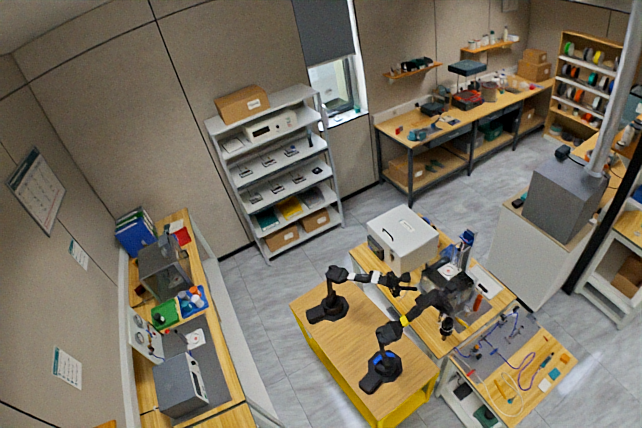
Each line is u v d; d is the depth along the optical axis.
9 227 1.213
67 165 2.156
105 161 2.464
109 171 2.528
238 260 3.656
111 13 1.862
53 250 1.557
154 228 2.806
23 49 1.657
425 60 3.215
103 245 2.307
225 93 2.664
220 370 1.732
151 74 2.275
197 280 2.320
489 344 1.622
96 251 2.136
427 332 1.803
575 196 1.634
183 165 2.853
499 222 2.406
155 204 2.924
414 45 3.226
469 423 1.773
